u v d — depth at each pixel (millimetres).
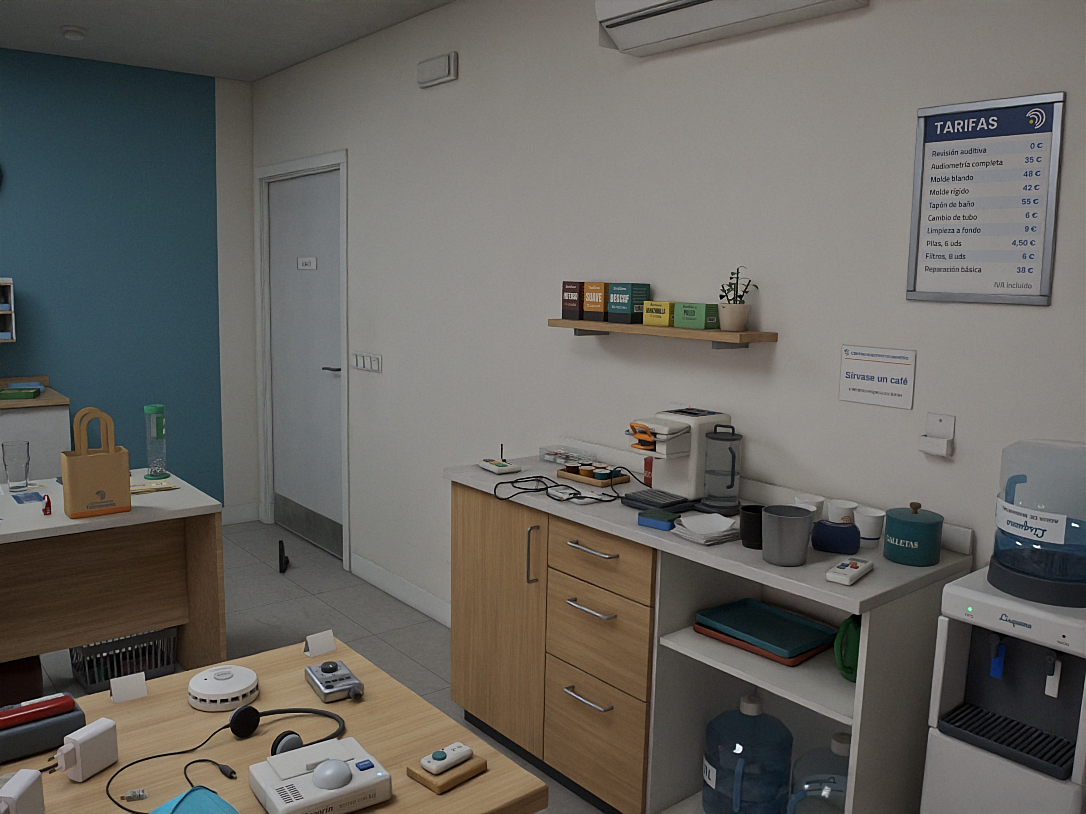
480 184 3509
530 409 3364
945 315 2115
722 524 2187
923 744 2050
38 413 4202
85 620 3061
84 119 4616
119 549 3110
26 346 4569
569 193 3113
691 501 2459
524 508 2637
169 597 3244
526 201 3297
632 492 2498
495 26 3368
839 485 2371
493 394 3538
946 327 2115
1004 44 1959
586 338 3098
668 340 2806
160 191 4910
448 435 3807
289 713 1387
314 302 4802
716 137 2604
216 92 5039
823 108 2326
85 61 4583
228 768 1204
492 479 2770
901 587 1873
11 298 4302
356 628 3857
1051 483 1952
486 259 3512
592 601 2433
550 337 3246
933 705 1819
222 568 3021
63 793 1145
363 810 1138
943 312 2118
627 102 2869
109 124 4698
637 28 2610
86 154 4644
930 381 2155
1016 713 1801
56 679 3270
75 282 4685
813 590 1850
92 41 4222
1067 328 1904
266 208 5173
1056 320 1921
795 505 2208
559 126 3129
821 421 2400
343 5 3637
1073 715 1713
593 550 2416
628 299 2762
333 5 3638
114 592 3115
